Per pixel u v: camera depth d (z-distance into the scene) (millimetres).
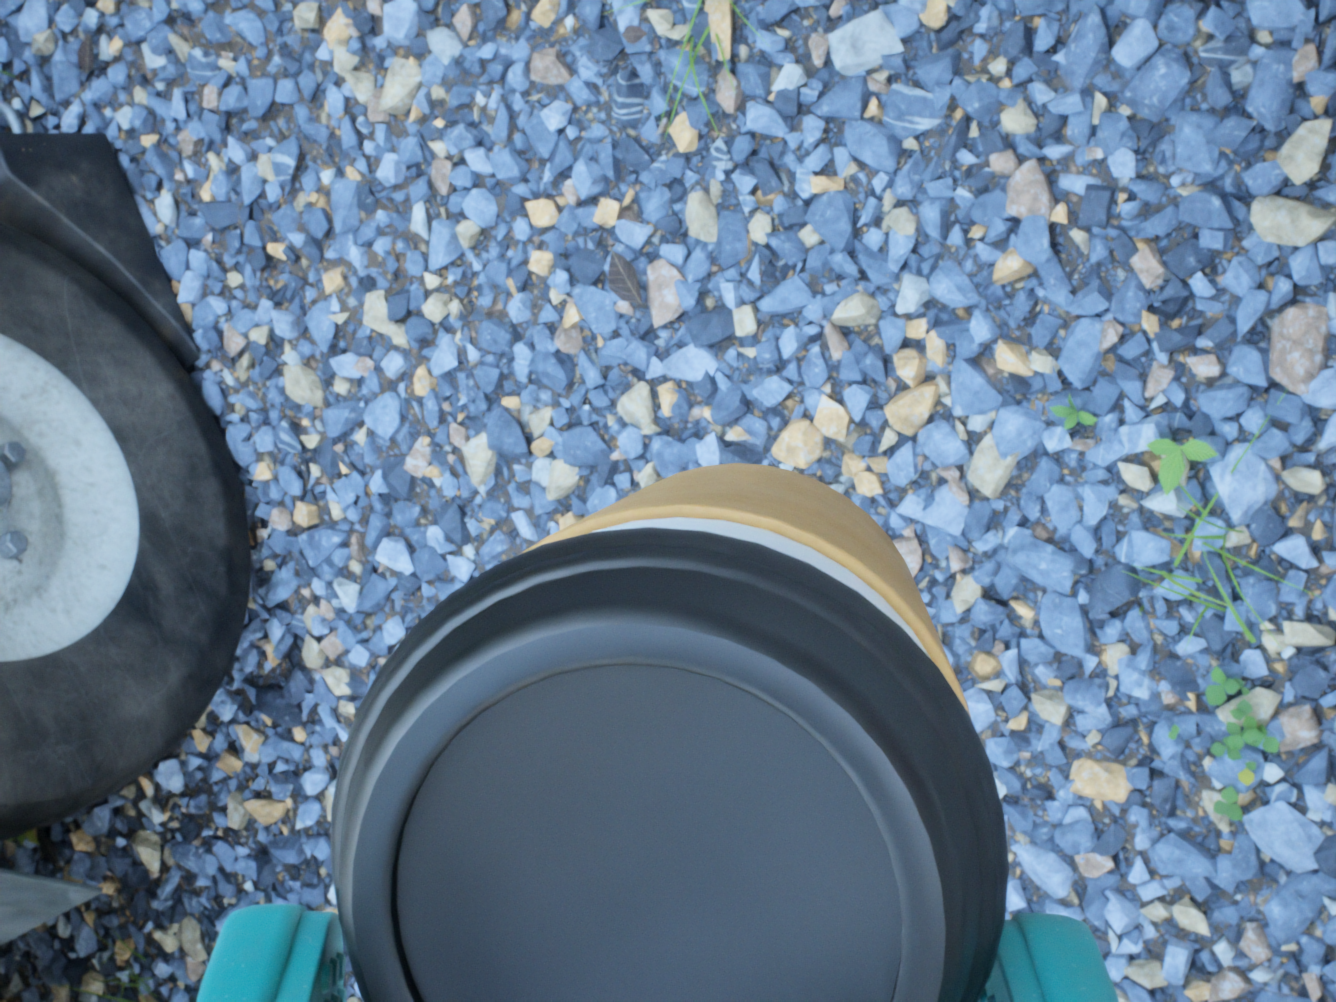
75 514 1506
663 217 1325
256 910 205
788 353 1269
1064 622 1187
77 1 1631
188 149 1585
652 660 180
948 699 189
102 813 1790
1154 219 1118
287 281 1548
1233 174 1091
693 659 179
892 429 1247
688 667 179
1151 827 1185
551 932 188
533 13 1351
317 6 1480
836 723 178
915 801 178
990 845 188
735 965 186
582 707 184
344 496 1538
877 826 181
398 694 190
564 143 1364
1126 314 1132
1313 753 1119
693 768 183
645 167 1326
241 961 196
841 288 1244
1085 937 204
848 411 1259
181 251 1610
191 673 1478
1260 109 1070
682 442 1345
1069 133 1140
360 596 1561
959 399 1200
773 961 185
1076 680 1197
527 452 1418
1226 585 1131
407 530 1507
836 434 1260
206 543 1536
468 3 1390
